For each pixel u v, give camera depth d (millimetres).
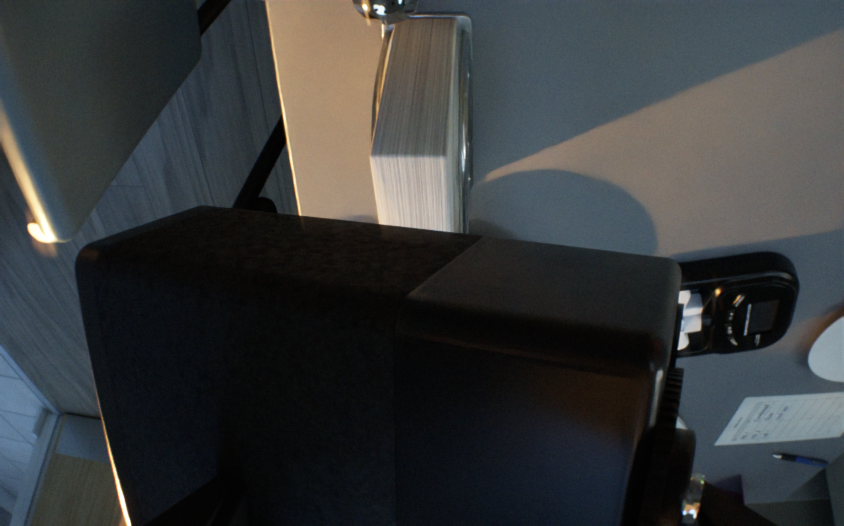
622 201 502
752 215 500
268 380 86
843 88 394
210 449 95
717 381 705
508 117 450
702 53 392
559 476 72
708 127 438
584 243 543
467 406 75
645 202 501
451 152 345
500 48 407
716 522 79
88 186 456
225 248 96
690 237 526
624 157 468
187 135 1476
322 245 98
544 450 72
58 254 1879
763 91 407
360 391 80
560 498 73
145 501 107
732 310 553
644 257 92
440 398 76
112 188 1633
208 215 116
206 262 90
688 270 543
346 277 84
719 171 468
